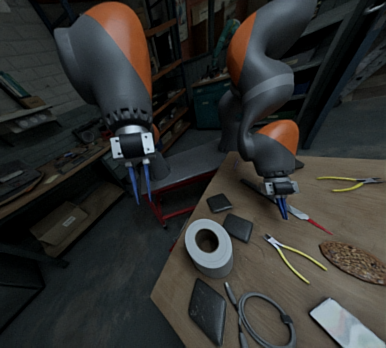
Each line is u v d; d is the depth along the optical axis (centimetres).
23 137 159.6
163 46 240.2
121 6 26.4
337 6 183.1
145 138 26.4
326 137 185.6
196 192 177.8
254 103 53.8
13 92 138.2
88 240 176.9
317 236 52.8
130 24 26.0
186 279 52.8
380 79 233.5
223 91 225.0
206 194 75.8
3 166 142.0
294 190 51.4
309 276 47.0
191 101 319.3
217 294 46.9
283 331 42.0
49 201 185.4
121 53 24.7
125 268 139.7
